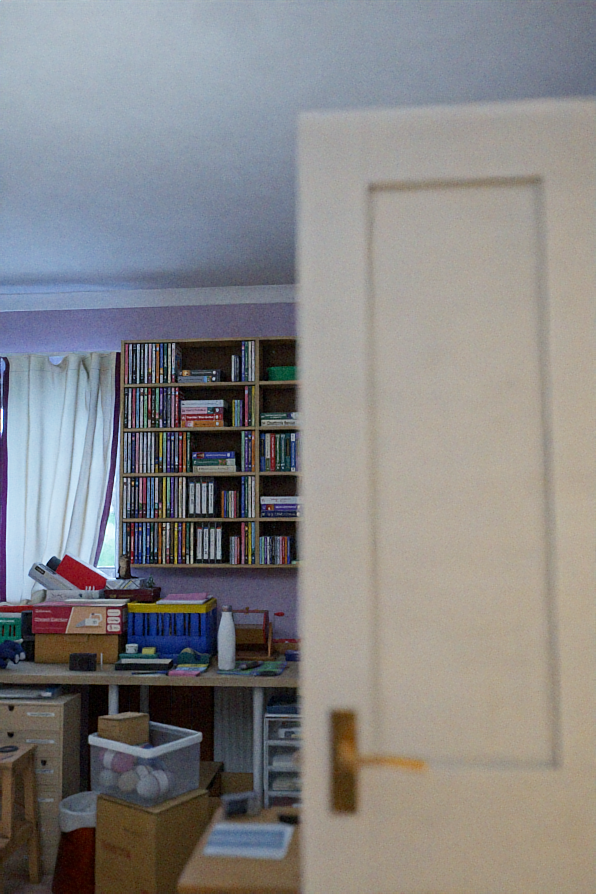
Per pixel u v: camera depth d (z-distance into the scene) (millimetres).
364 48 1895
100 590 3587
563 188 1215
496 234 1233
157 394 3757
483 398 1215
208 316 3913
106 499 3760
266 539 3647
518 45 1887
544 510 1193
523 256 1226
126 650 3383
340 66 1971
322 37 1851
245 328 3890
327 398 1223
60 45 1877
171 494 3711
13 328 4004
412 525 1209
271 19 1782
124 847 2730
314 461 1217
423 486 1213
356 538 1202
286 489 3802
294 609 3758
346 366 1224
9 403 3851
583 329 1195
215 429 3717
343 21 1791
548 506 1193
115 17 1772
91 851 2876
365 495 1206
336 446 1216
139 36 1843
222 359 3883
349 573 1199
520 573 1189
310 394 1226
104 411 3791
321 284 1239
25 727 3107
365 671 1185
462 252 1236
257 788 3120
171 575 3827
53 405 3878
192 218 2982
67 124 2257
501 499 1200
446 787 1161
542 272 1222
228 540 3808
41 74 2000
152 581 3617
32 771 3003
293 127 2282
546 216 1214
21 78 2018
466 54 1923
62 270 3610
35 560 3785
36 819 3003
